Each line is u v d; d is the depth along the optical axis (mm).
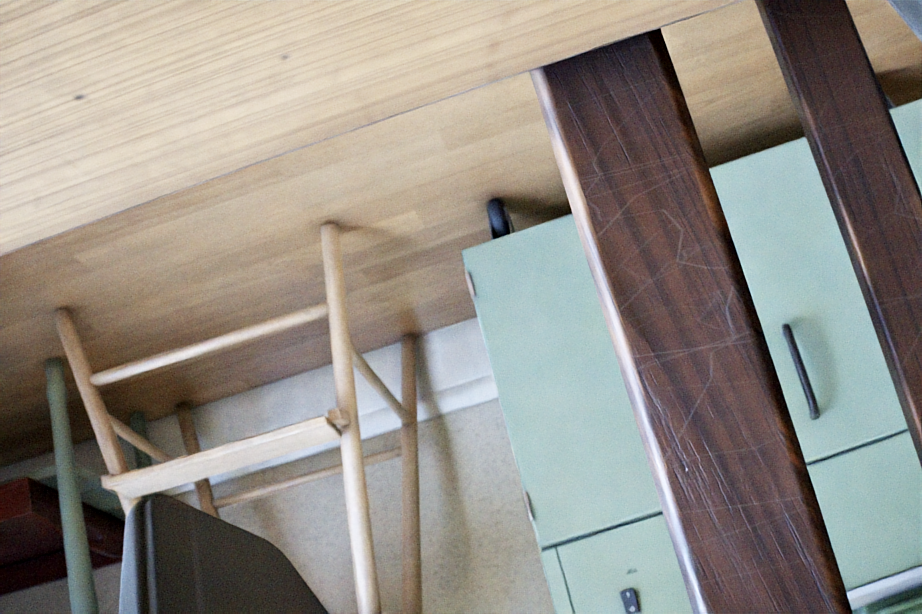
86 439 2437
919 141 1839
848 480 1672
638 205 327
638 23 320
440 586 2225
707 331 316
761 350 315
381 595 2238
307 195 1865
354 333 2320
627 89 335
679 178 327
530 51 319
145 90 291
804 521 302
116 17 267
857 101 341
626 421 1759
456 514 2272
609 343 1808
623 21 318
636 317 319
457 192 1971
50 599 2346
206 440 2398
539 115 1840
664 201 326
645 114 333
